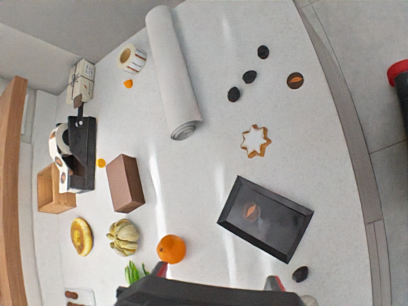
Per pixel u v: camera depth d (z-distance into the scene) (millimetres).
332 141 468
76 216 836
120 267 687
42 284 763
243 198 539
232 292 165
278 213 494
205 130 625
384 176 1168
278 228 488
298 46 539
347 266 405
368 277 378
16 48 782
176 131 614
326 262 427
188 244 589
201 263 561
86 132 821
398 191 1111
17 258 483
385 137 1199
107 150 803
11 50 783
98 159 782
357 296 379
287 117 526
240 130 577
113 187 691
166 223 632
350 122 805
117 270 691
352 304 379
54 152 756
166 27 714
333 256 423
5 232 482
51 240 855
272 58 567
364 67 1315
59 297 790
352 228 417
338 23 1436
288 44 552
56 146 763
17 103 594
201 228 580
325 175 464
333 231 434
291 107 525
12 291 440
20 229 788
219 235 553
